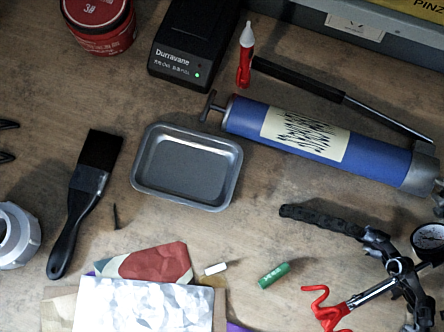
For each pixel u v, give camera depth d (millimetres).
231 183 713
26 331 682
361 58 794
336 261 710
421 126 765
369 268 708
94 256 709
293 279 703
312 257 711
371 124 765
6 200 729
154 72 760
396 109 772
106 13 714
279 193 735
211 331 678
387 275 706
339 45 800
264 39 802
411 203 733
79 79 781
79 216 710
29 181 737
